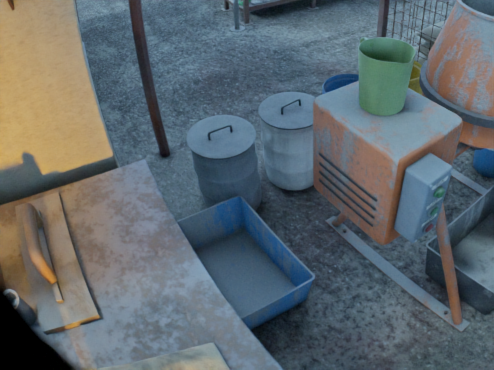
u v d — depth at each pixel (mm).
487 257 1388
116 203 535
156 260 454
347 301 1199
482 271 1321
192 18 3542
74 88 559
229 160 1374
